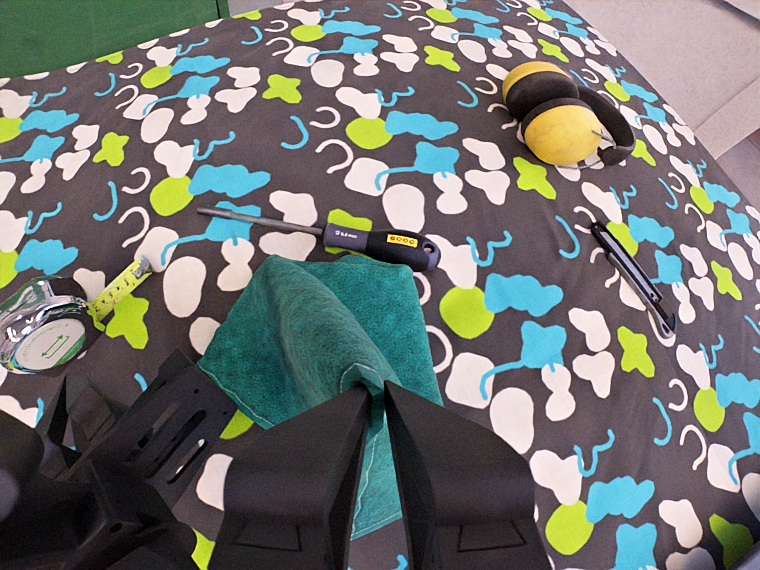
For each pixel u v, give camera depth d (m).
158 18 0.513
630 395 0.328
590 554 0.268
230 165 0.376
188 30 0.466
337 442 0.082
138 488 0.137
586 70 0.523
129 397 0.281
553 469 0.297
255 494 0.063
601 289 0.368
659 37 0.908
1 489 0.072
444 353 0.327
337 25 0.488
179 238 0.340
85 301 0.260
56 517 0.096
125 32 0.505
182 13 0.526
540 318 0.348
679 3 0.833
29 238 0.320
